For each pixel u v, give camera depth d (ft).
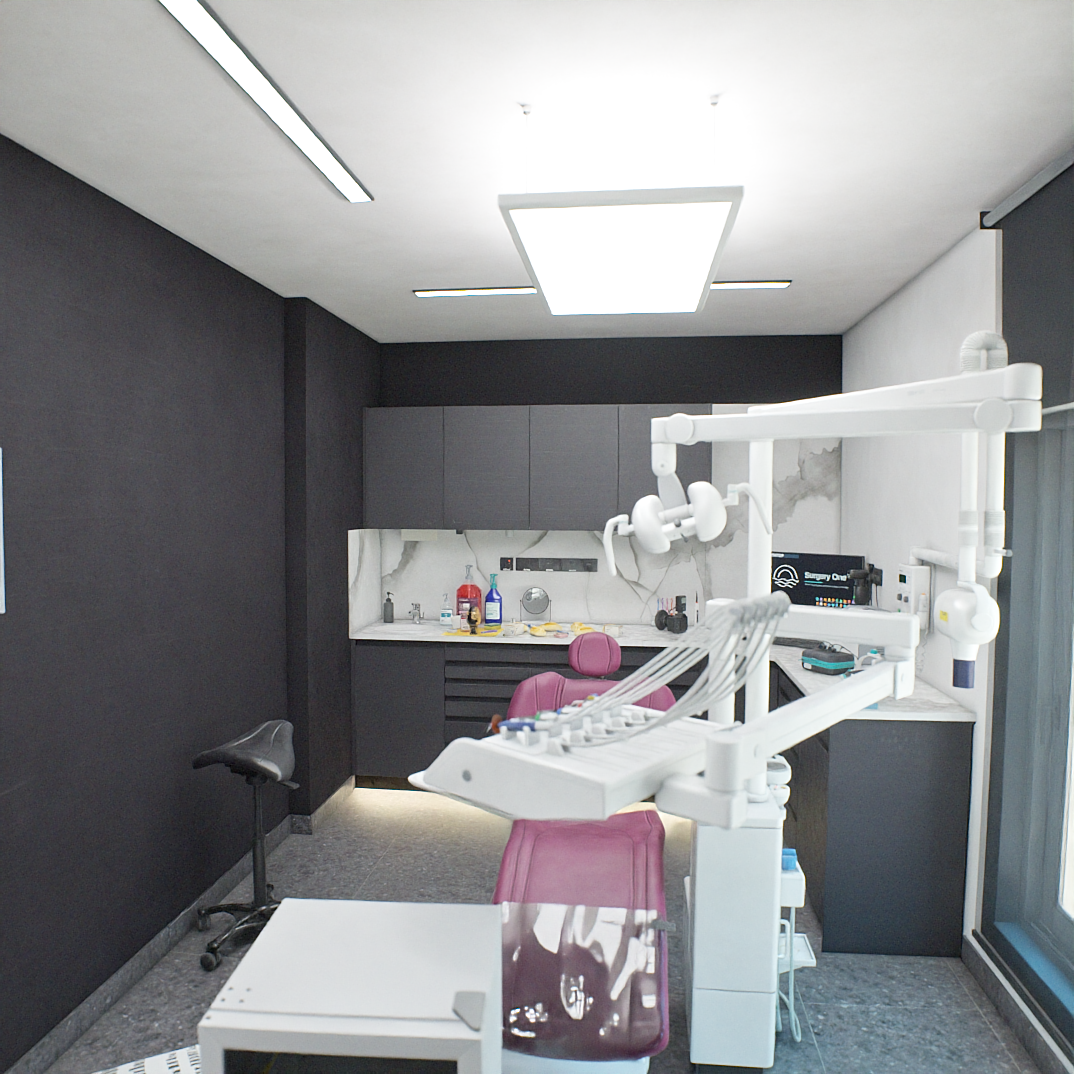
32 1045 7.613
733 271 11.852
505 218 6.820
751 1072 7.638
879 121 7.025
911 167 7.997
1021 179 8.197
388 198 9.017
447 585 17.435
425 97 6.707
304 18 5.542
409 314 14.739
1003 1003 8.624
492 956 5.097
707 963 7.552
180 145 7.567
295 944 5.206
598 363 16.869
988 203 8.906
